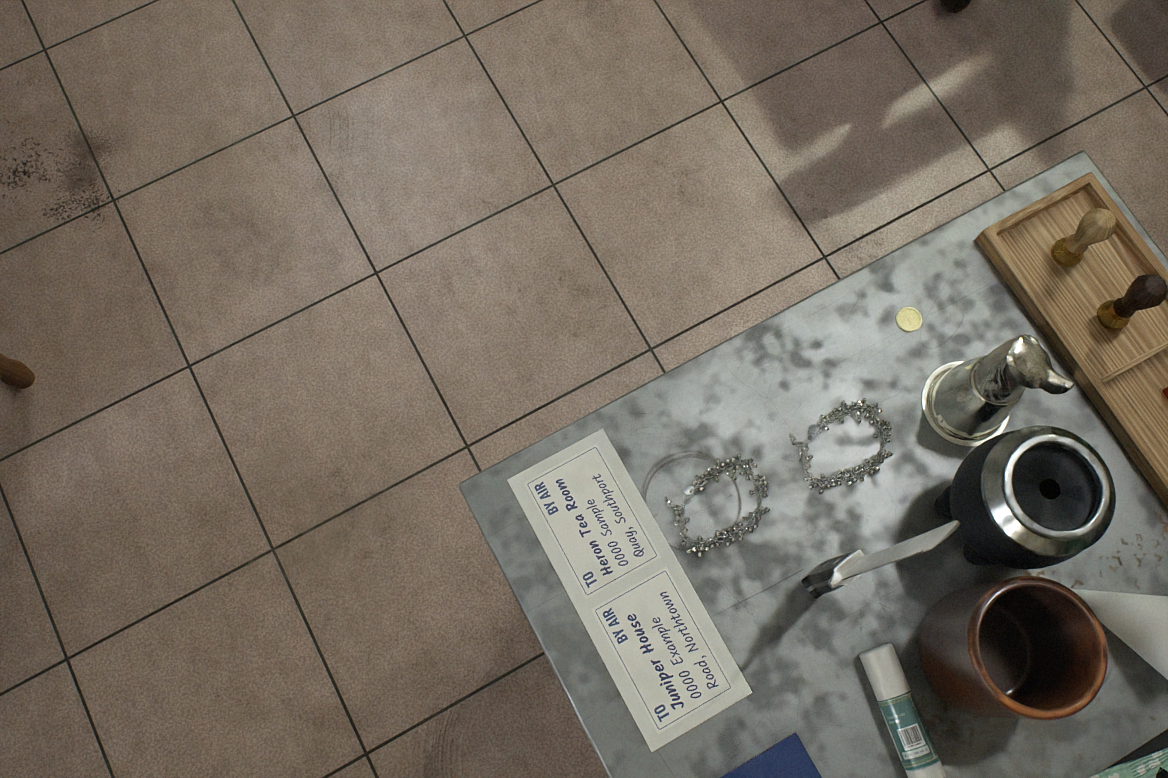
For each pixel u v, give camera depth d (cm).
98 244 173.4
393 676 153.6
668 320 169.6
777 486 78.8
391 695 152.8
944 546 77.5
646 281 171.6
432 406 165.4
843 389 81.0
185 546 159.0
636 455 79.4
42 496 161.2
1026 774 72.9
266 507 160.8
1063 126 179.9
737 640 75.5
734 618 76.0
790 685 74.6
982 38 184.9
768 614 76.1
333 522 160.1
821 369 81.4
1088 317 82.1
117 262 172.5
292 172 177.3
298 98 181.4
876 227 174.4
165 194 176.1
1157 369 80.9
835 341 82.1
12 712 152.1
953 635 68.2
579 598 76.2
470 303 170.4
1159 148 178.7
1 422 164.6
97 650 154.6
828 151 178.5
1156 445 79.1
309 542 159.2
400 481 161.9
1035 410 80.5
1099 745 73.5
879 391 80.9
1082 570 77.0
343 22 185.8
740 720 73.9
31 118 180.2
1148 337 81.6
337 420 164.7
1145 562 77.2
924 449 79.6
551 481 78.6
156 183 176.6
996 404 73.8
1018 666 74.3
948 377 77.8
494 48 184.3
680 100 181.3
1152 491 78.7
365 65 183.3
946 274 83.7
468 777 149.6
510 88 182.0
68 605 156.5
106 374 166.9
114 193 176.1
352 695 152.8
